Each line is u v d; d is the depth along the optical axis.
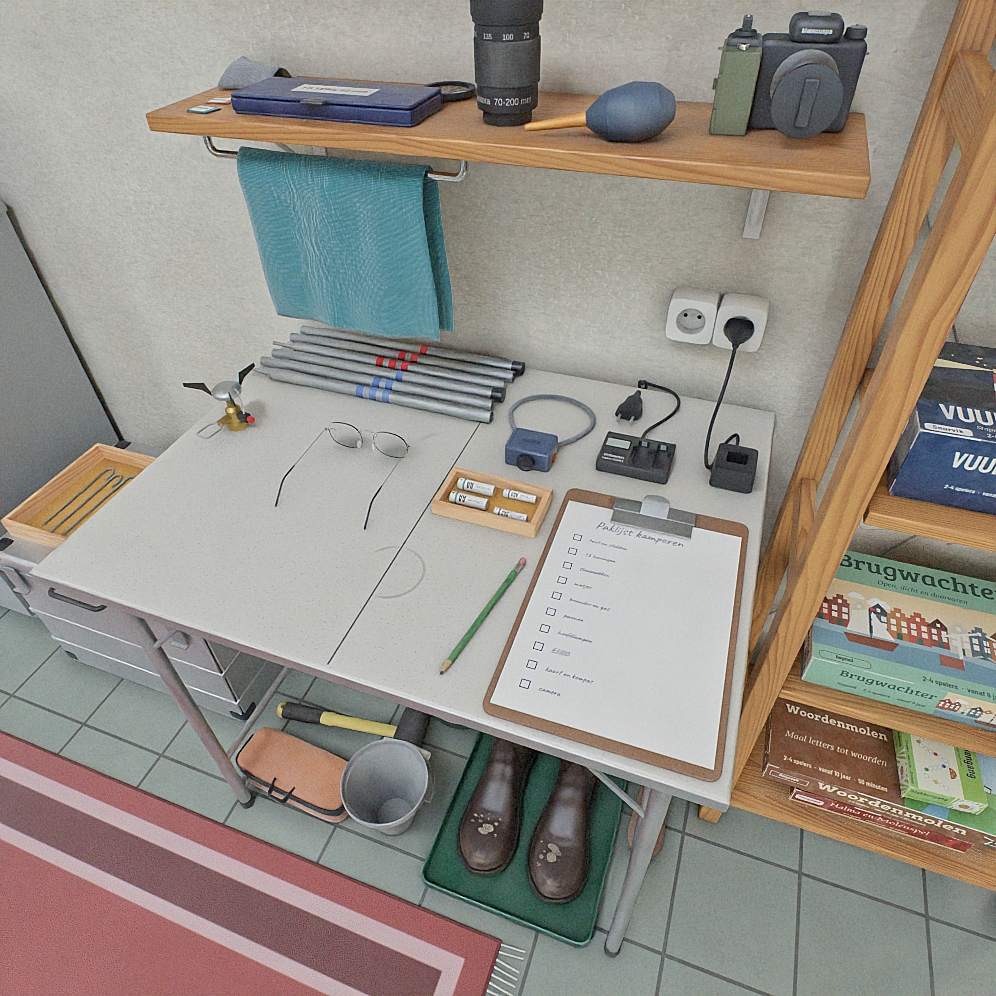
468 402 1.014
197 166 1.101
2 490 1.410
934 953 1.097
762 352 0.974
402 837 1.247
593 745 0.629
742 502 0.865
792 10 0.719
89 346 1.497
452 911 1.157
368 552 0.816
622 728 0.639
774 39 0.663
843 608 0.974
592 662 0.692
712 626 0.721
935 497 0.714
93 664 1.514
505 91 0.712
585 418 1.001
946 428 0.672
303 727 1.410
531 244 0.990
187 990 1.078
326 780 1.258
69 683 1.498
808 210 0.836
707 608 0.738
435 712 0.672
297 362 1.097
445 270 0.890
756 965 1.091
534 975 1.088
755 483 0.890
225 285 1.245
